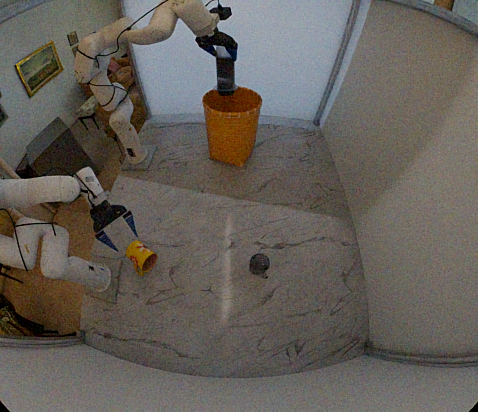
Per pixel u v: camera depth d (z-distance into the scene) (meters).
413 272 0.388
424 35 0.219
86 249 1.458
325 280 0.645
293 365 0.469
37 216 1.316
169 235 0.719
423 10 0.156
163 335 0.511
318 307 0.589
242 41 0.750
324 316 0.569
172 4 0.272
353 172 0.795
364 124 0.680
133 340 0.482
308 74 0.894
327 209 0.818
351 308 0.578
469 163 0.208
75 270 0.403
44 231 0.341
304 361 0.476
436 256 0.310
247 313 0.579
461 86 0.173
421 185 0.394
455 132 0.241
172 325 0.536
